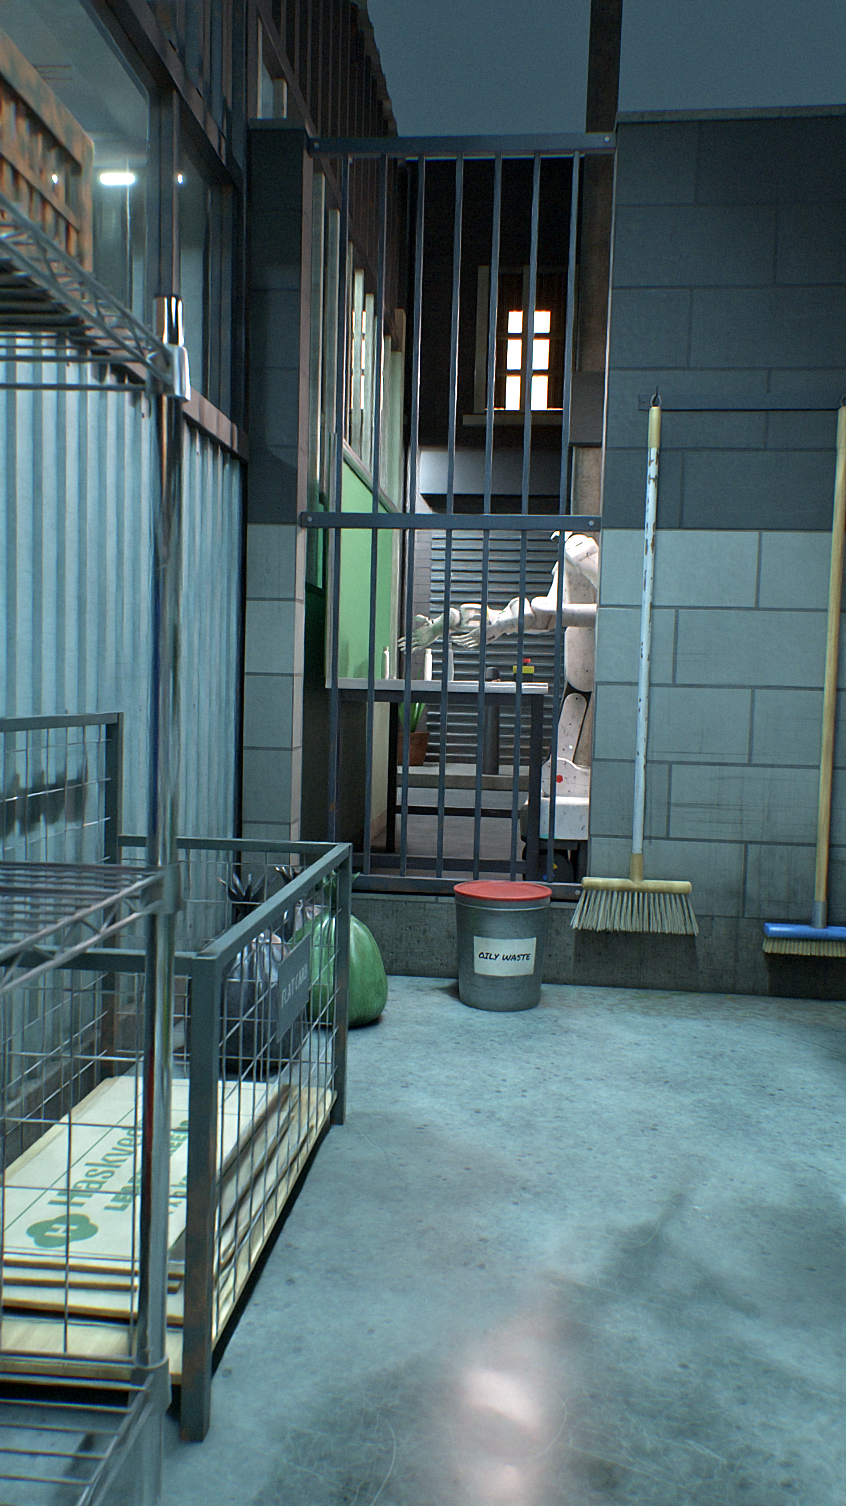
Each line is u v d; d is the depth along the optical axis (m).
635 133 2.883
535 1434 1.212
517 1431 1.216
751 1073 2.364
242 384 3.018
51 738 1.914
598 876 2.993
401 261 6.269
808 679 2.914
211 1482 1.130
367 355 5.358
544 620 3.942
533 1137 1.992
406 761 3.077
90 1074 2.074
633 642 2.951
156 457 0.965
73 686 1.997
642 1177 1.845
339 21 4.374
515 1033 2.582
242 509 3.040
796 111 2.838
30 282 0.825
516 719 3.043
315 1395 1.266
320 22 4.025
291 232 2.978
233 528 2.977
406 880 3.088
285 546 3.025
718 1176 1.859
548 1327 1.410
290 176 2.971
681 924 2.929
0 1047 1.773
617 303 2.909
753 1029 2.672
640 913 2.928
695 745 2.950
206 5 2.714
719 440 2.903
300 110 3.681
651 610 2.898
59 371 1.897
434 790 8.484
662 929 2.984
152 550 0.972
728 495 2.908
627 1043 2.535
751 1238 1.654
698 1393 1.291
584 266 6.642
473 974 2.761
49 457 1.875
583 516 2.990
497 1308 1.448
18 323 0.912
